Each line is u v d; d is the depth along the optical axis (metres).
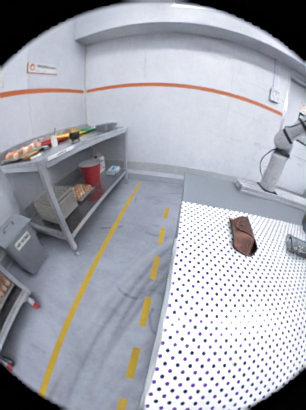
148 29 0.777
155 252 1.257
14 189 0.859
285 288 0.263
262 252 0.369
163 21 0.609
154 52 1.074
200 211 0.518
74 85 1.248
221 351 0.177
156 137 1.860
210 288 0.290
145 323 0.781
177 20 0.579
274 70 0.806
